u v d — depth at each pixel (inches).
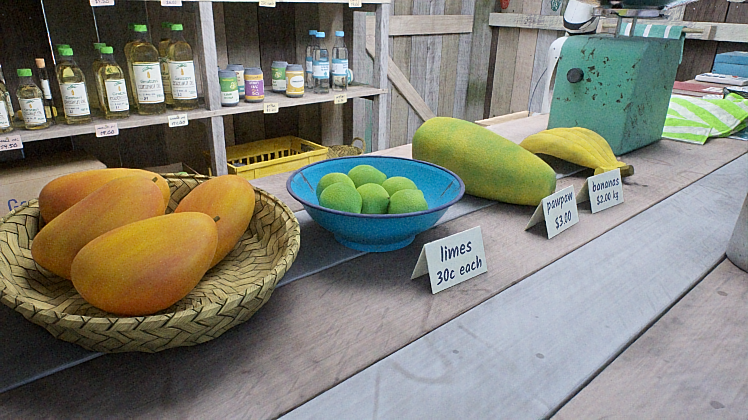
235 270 20.46
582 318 18.22
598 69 36.88
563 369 15.68
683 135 42.28
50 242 18.34
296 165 80.61
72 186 20.50
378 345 16.58
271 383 14.86
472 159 27.21
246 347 16.35
